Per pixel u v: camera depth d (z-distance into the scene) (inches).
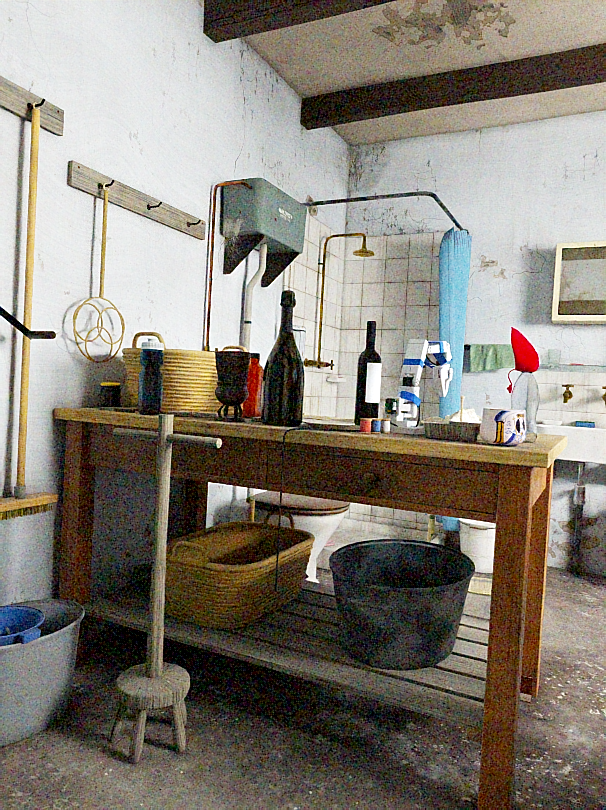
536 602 75.26
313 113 129.22
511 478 52.50
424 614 62.51
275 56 114.36
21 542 73.27
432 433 58.00
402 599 61.53
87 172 77.79
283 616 76.77
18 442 69.93
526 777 59.28
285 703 70.57
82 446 75.57
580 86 119.09
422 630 62.94
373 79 121.28
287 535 90.15
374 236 151.46
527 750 63.83
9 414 70.66
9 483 71.32
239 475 66.12
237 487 116.63
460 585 65.20
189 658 80.69
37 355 73.62
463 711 56.01
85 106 77.91
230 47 105.69
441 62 113.44
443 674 63.23
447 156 143.95
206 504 100.47
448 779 58.25
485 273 139.91
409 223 148.03
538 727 68.42
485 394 139.95
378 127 143.22
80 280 78.89
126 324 86.95
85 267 79.52
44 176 73.02
